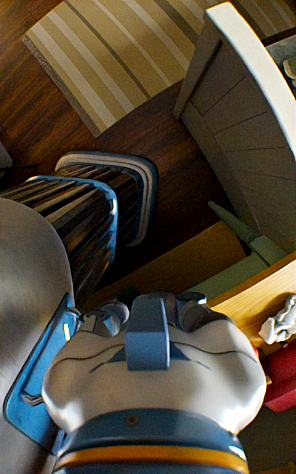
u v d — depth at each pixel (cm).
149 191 87.0
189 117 73.7
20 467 6.8
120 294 101.0
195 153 96.2
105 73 82.4
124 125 93.1
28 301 11.7
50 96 87.8
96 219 40.4
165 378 5.3
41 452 10.1
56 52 77.3
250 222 82.2
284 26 61.7
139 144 96.4
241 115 36.9
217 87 37.4
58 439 13.9
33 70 81.6
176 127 92.0
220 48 25.6
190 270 96.7
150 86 84.3
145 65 80.1
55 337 14.6
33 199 31.2
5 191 34.7
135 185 74.2
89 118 92.0
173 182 102.6
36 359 11.3
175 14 67.1
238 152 52.1
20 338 10.1
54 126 94.2
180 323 12.2
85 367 6.8
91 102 88.5
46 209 29.3
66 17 68.5
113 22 70.5
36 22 68.8
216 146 65.6
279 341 38.5
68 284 18.8
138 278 100.2
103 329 11.9
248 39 19.8
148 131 93.6
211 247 91.4
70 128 94.5
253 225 80.0
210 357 6.8
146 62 79.4
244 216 89.2
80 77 83.3
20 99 88.1
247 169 53.5
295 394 32.2
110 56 78.6
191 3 63.4
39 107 90.1
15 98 87.7
